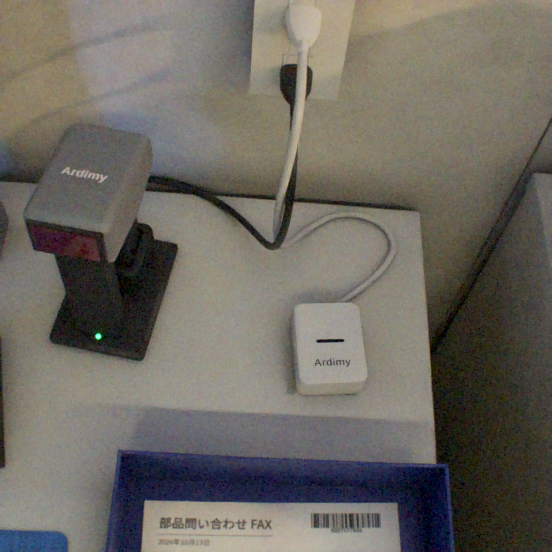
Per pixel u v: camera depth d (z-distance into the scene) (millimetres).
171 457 564
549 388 651
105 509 602
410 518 609
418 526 606
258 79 611
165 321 697
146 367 671
